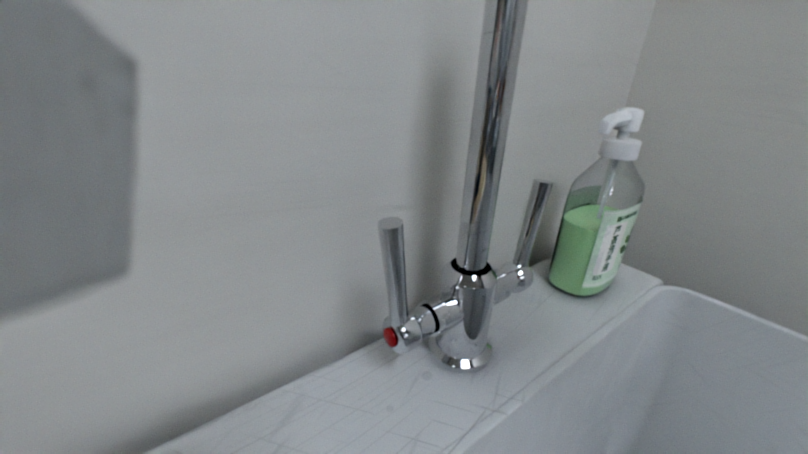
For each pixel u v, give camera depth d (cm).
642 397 46.0
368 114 25.5
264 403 25.4
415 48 25.8
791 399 35.2
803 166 37.1
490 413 25.5
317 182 25.1
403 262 21.7
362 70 24.0
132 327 21.2
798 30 35.2
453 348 28.4
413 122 28.1
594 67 40.6
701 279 46.5
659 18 43.4
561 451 36.5
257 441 22.9
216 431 23.4
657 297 40.3
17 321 17.9
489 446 25.1
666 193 47.2
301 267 26.8
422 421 24.6
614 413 45.6
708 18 40.0
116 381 21.8
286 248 25.5
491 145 22.2
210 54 18.7
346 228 28.0
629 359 41.5
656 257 50.0
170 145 19.1
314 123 23.4
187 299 22.6
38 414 20.0
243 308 25.2
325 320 30.2
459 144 32.1
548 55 35.0
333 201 26.4
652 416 45.8
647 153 47.8
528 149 38.7
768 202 39.8
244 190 22.2
